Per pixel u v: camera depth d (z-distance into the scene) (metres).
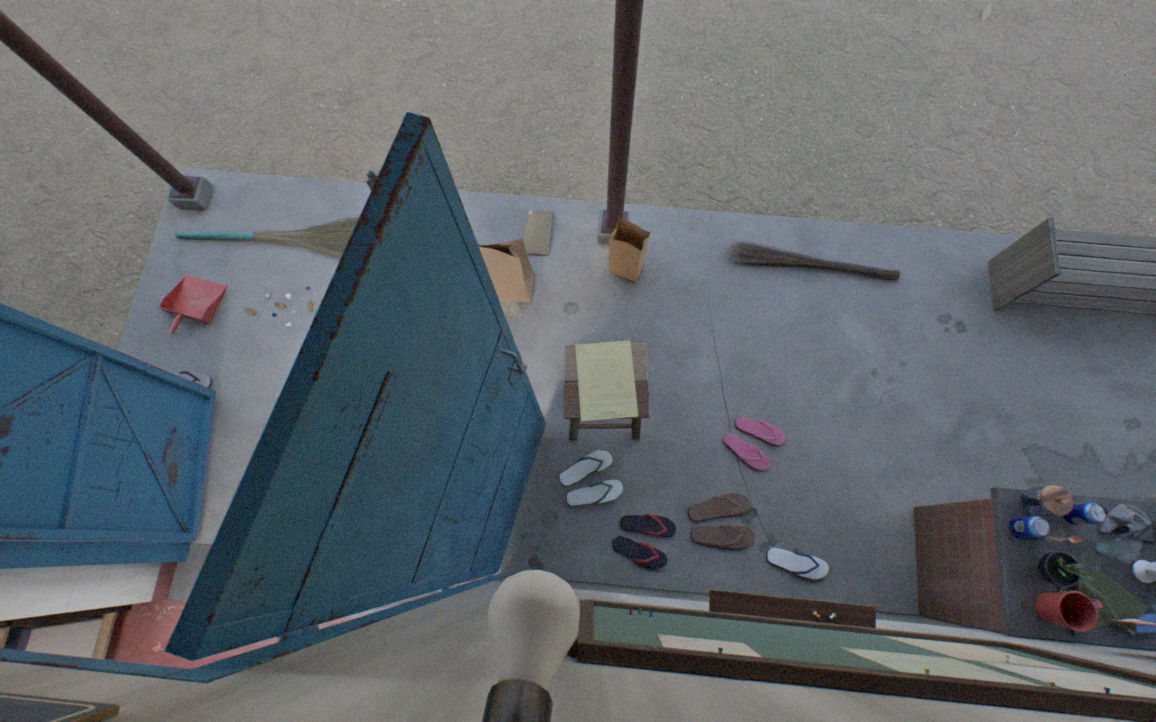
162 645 2.555
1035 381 2.852
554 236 3.074
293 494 0.718
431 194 0.864
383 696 0.579
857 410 2.818
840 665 0.860
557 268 3.025
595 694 0.667
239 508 0.652
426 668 0.712
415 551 1.286
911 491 2.715
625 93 2.083
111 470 2.228
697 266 3.024
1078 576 1.958
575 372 2.358
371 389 0.849
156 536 2.403
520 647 0.370
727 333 2.926
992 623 2.101
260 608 0.717
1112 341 2.905
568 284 3.001
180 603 2.601
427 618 1.110
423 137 0.786
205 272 3.029
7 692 0.486
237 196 3.148
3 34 2.101
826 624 1.476
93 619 2.452
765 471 2.743
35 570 1.975
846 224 3.085
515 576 0.403
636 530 2.660
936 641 1.439
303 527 0.766
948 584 2.378
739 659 0.835
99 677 0.550
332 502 0.827
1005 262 2.887
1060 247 2.670
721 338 2.919
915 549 2.646
